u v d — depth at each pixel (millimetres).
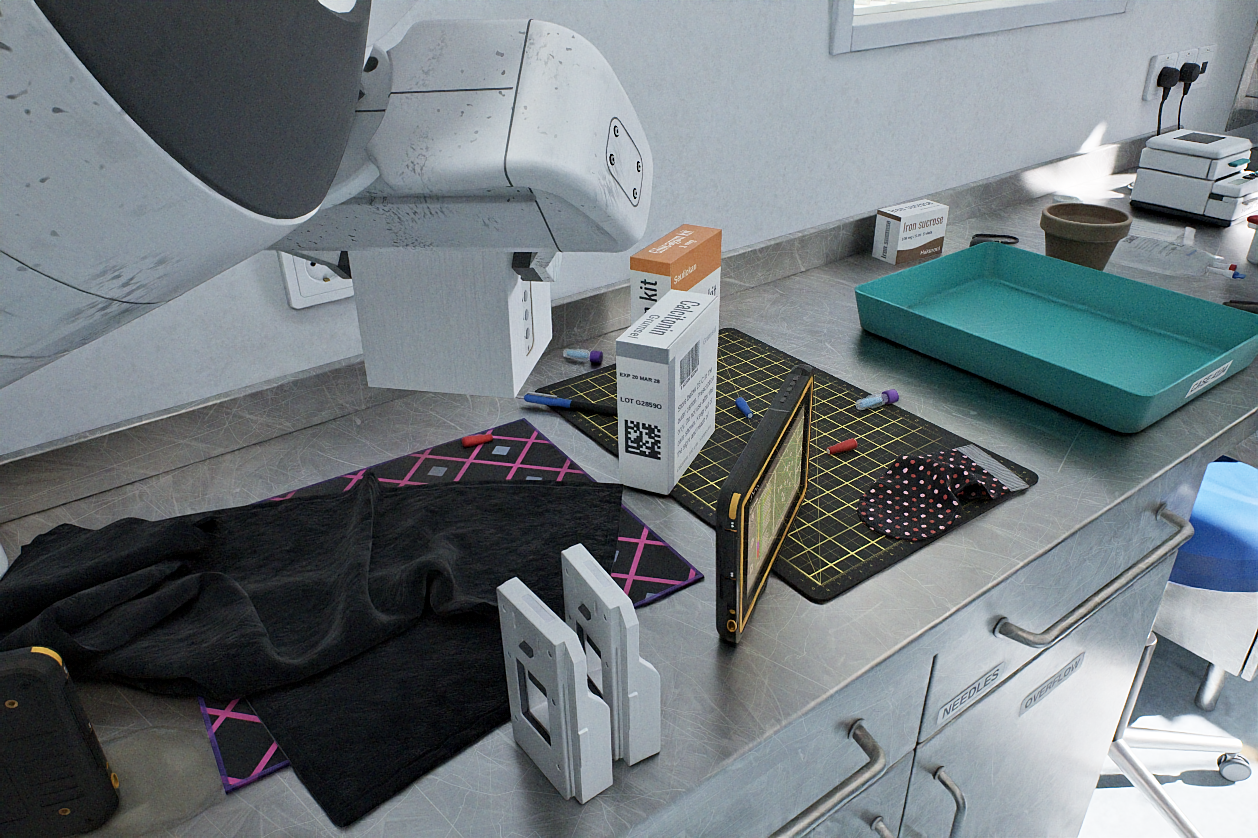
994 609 744
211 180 118
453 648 663
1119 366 1052
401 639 673
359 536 749
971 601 712
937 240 1396
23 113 102
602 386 1034
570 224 303
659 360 774
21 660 481
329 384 965
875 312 1126
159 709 627
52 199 110
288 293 911
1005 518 802
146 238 121
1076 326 1154
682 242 1009
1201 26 1828
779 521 739
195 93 111
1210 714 1744
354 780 567
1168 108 1878
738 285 1282
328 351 972
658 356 772
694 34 1097
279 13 119
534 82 263
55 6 97
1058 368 944
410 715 610
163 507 843
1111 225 1205
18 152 104
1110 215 1276
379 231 327
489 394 394
